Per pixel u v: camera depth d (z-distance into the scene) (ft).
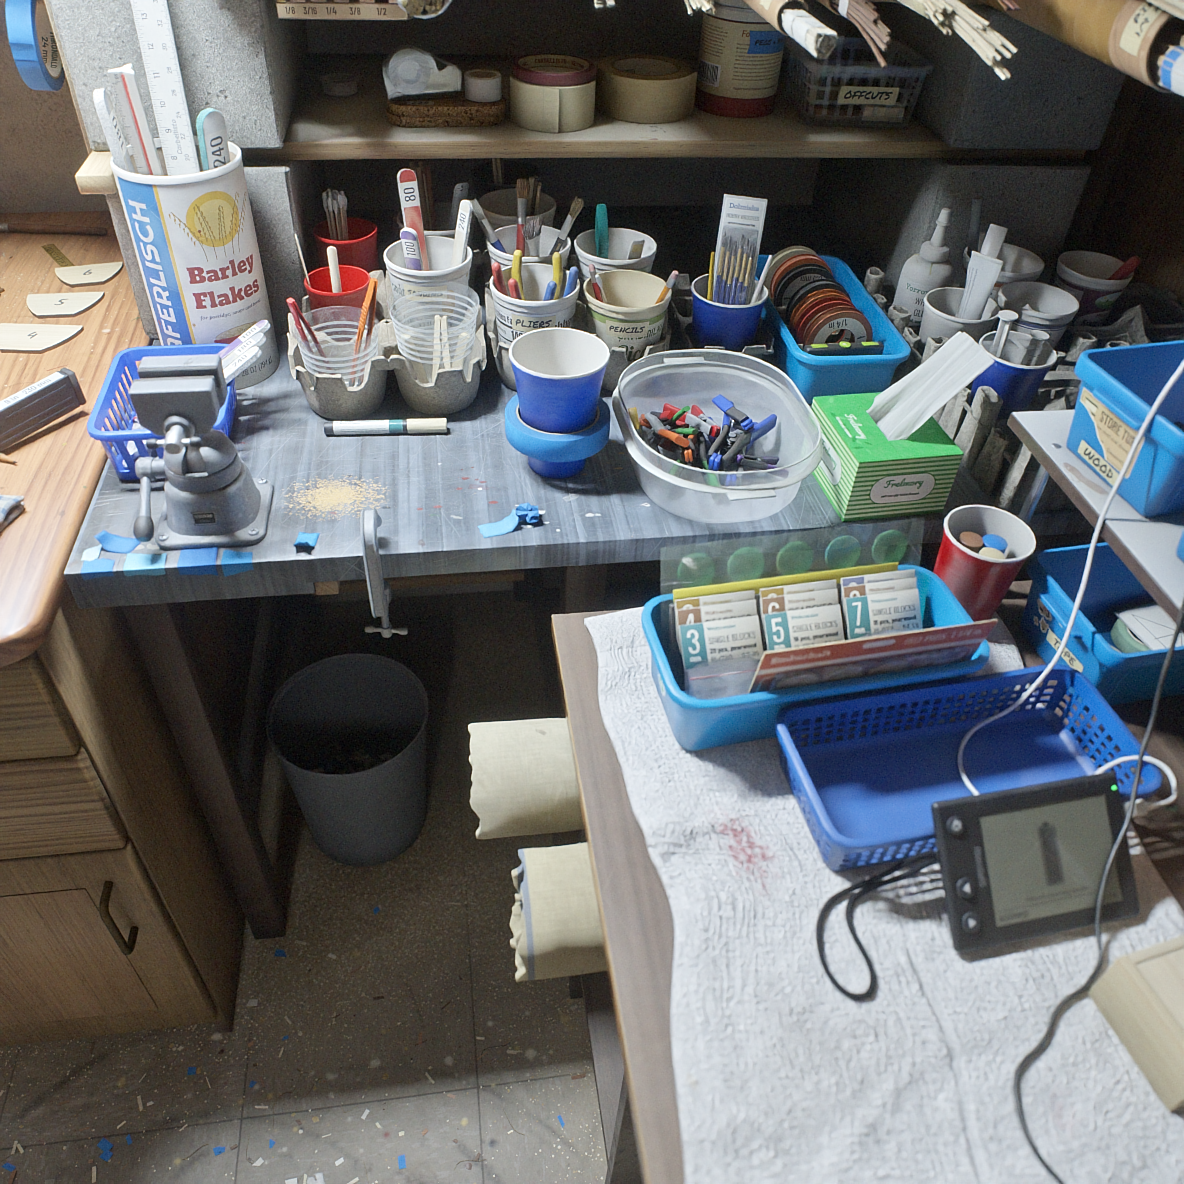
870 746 2.528
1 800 2.901
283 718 4.663
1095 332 3.806
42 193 4.435
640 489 3.089
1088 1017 2.020
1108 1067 1.942
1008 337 3.309
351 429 3.216
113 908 3.377
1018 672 2.526
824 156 3.658
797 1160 1.790
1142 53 2.299
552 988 4.499
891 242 4.154
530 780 2.721
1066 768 2.503
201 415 2.537
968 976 2.077
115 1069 4.134
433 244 3.543
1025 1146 1.826
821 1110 1.855
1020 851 2.145
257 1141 3.954
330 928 4.667
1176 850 2.358
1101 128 3.648
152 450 3.042
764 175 4.898
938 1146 1.820
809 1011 1.997
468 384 3.304
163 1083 4.102
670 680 2.362
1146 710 2.701
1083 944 2.144
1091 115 3.612
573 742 2.532
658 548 2.946
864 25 2.623
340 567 2.808
